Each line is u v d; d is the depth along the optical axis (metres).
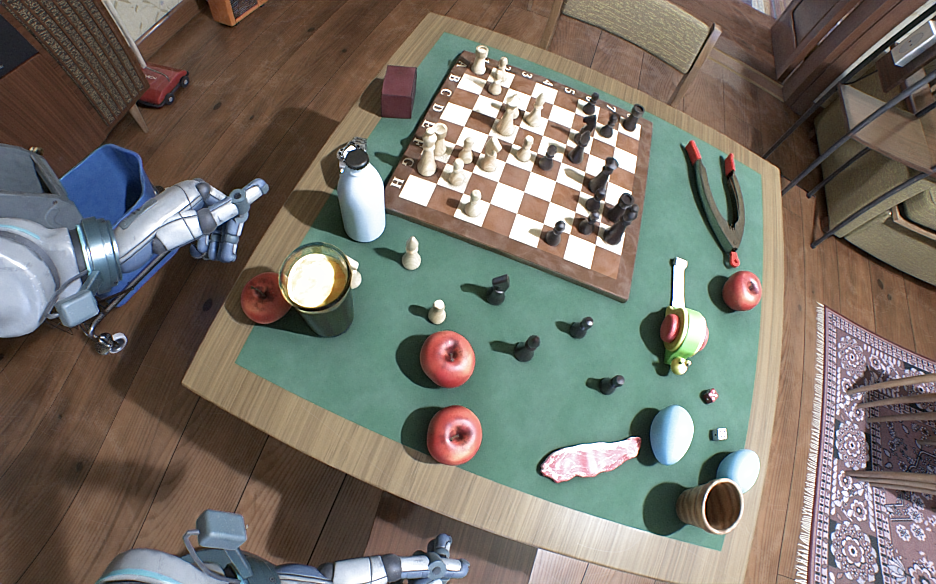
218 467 1.138
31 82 0.977
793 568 1.169
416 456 0.526
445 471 0.523
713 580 0.490
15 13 0.898
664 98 1.930
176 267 1.347
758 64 2.255
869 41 1.665
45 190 0.918
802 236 1.730
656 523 0.518
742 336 0.638
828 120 1.875
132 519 1.034
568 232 0.652
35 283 0.248
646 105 0.810
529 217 0.654
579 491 0.528
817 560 1.180
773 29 2.437
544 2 2.126
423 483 0.515
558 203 0.670
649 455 0.553
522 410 0.561
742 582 0.491
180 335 1.266
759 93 2.119
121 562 0.210
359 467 0.513
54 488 1.027
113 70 1.197
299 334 0.565
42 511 1.000
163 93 1.557
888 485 1.242
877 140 1.214
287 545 1.084
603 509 0.521
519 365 0.583
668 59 1.100
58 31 0.990
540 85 0.769
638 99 0.814
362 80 1.737
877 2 1.597
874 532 1.235
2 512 0.988
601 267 0.637
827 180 1.696
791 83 2.084
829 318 1.570
